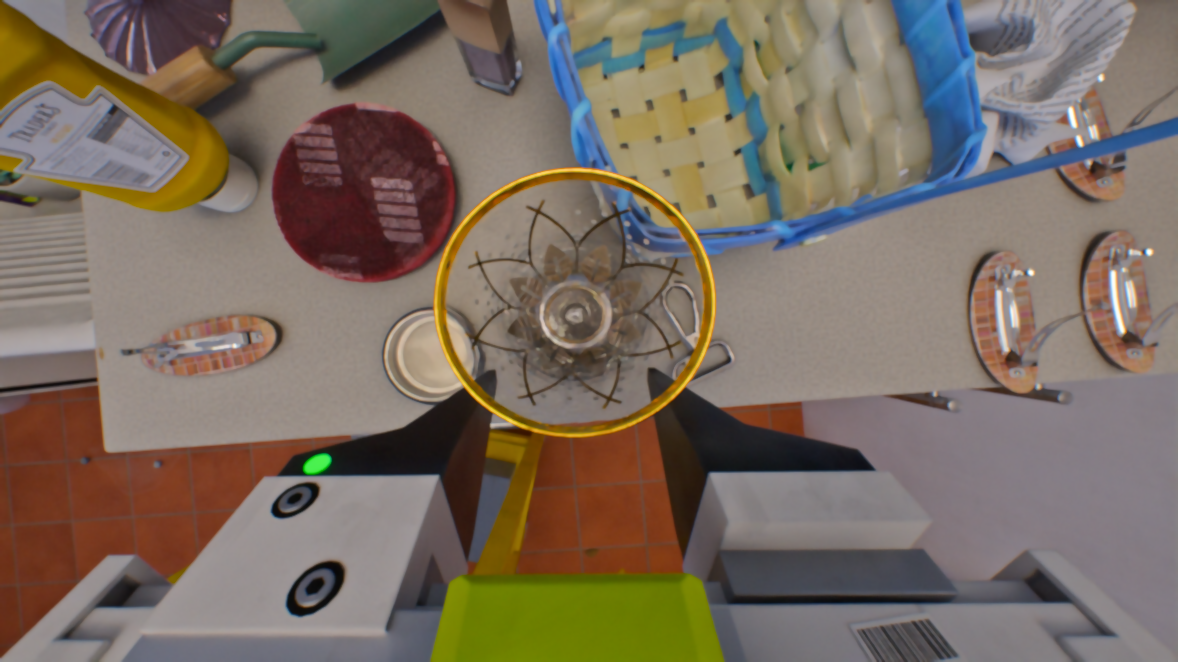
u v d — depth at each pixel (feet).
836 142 0.644
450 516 0.282
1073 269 0.834
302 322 0.886
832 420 3.316
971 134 0.462
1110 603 0.211
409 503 0.241
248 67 0.887
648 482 3.807
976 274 0.829
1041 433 1.800
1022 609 0.214
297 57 0.884
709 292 0.365
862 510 0.231
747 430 0.311
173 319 0.896
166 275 0.896
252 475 3.930
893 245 0.845
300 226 0.828
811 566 0.233
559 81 0.493
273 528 0.228
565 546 3.834
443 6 0.658
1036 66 0.700
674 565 3.802
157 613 0.190
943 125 0.495
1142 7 0.827
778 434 0.304
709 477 0.256
